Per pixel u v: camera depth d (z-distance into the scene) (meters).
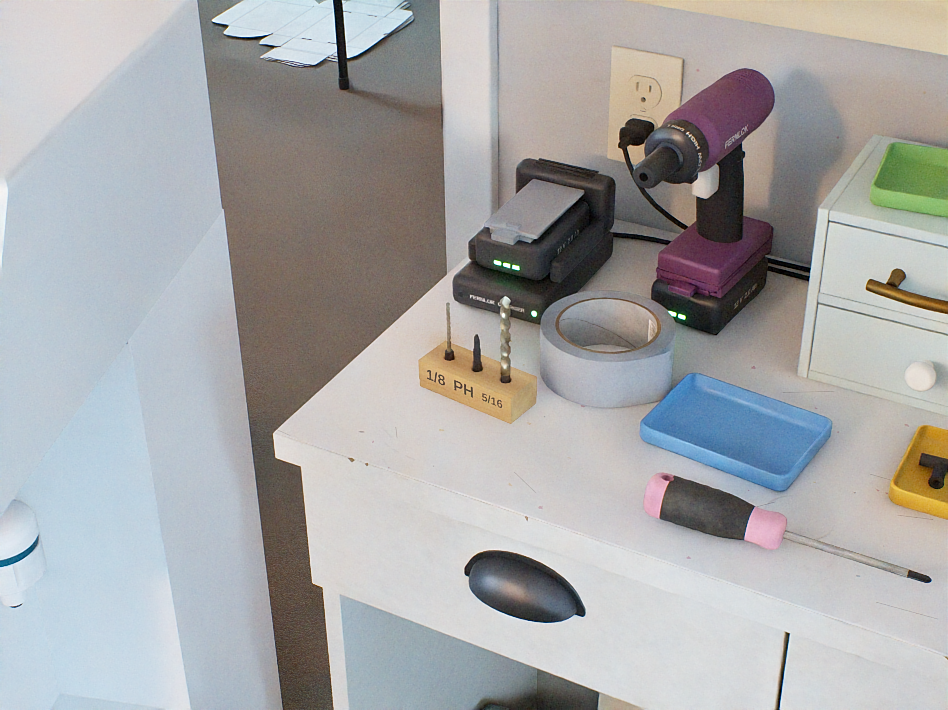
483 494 1.104
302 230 3.290
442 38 1.447
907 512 1.081
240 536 1.620
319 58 4.095
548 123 1.447
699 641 1.084
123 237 1.239
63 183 1.121
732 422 1.172
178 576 1.444
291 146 3.650
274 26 4.301
